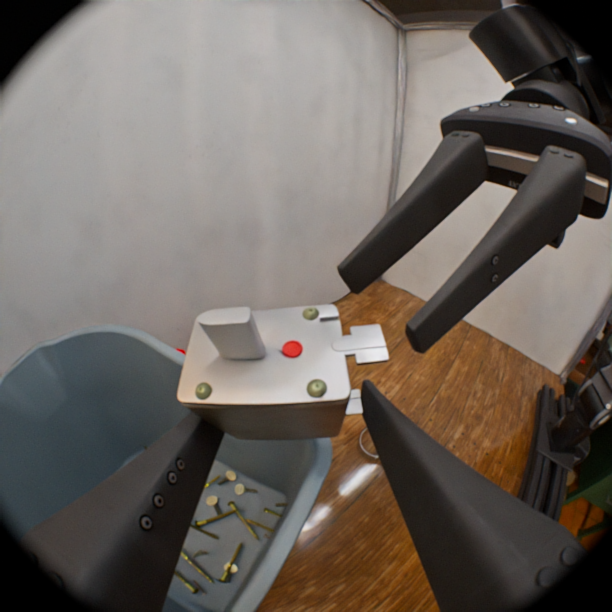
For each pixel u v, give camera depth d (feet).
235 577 0.533
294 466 0.618
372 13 0.917
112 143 0.621
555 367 1.456
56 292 0.680
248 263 1.493
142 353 0.689
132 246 0.919
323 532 0.777
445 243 2.083
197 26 0.498
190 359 0.197
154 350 0.625
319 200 1.675
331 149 1.501
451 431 1.209
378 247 0.284
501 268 0.185
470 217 1.793
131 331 0.663
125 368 0.760
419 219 0.287
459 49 0.962
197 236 1.160
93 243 0.762
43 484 0.339
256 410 0.175
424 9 1.662
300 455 0.541
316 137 1.370
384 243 0.285
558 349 1.415
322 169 1.547
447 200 0.290
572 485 1.784
